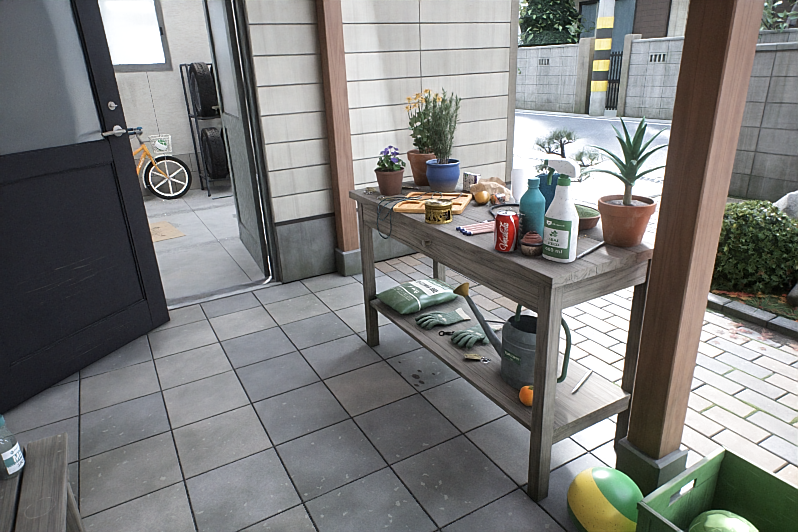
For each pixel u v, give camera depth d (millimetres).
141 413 2083
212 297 3116
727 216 2881
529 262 1386
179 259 3770
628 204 1457
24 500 1114
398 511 1575
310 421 1990
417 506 1590
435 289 2323
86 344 2405
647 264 1513
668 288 1351
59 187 2224
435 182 2120
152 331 2739
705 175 1209
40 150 2135
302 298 3049
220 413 2064
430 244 1812
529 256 1427
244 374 2316
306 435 1916
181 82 5609
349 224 3246
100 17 2298
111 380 2317
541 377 1440
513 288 1468
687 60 1187
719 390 2072
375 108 3219
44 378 2246
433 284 2391
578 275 1328
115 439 1942
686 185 1251
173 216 4900
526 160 6815
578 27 14098
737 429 1856
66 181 2249
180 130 5741
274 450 1849
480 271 1588
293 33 2856
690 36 1171
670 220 1306
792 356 2276
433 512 1566
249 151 3083
